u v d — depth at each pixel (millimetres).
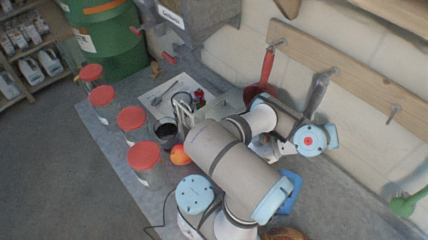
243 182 308
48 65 2075
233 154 327
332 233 655
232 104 832
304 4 542
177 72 1100
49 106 2100
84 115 925
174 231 657
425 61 403
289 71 694
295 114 489
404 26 258
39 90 2239
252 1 657
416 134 466
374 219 677
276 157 595
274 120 478
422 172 518
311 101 573
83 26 1001
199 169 783
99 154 1788
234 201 327
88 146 1831
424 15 245
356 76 513
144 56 1312
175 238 645
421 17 240
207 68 1028
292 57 626
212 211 505
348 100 590
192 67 1112
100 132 873
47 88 2257
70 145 1832
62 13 1508
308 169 788
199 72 1085
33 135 1885
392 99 473
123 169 778
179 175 768
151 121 911
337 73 545
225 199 366
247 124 407
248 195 303
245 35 754
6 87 1880
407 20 252
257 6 654
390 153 568
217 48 909
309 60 590
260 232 659
